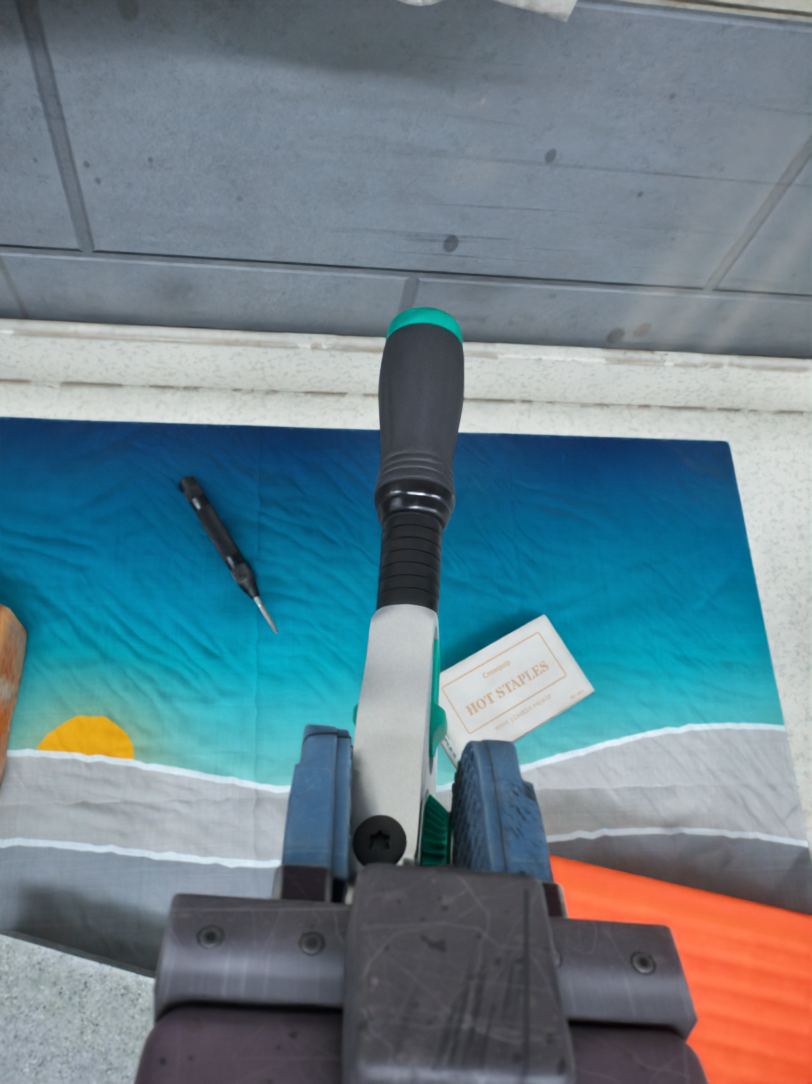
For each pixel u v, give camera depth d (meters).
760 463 0.731
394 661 0.255
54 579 0.609
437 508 0.284
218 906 0.168
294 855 0.187
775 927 0.499
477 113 0.485
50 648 0.592
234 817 0.571
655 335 0.682
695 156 0.520
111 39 0.435
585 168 0.525
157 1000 0.155
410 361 0.303
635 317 0.660
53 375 0.653
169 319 0.636
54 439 0.645
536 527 0.678
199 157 0.504
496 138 0.501
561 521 0.683
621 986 0.167
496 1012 0.136
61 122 0.478
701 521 0.702
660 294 0.636
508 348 0.661
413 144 0.502
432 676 0.258
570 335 0.677
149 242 0.564
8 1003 0.468
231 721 0.592
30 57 0.441
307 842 0.190
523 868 0.193
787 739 0.647
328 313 0.638
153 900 0.547
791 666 0.669
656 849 0.604
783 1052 0.477
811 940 0.500
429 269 0.600
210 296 0.615
